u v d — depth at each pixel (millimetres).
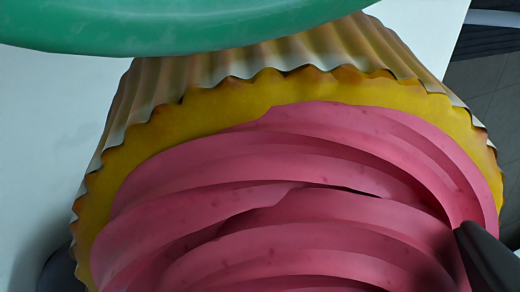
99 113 204
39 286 213
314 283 108
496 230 131
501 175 134
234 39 85
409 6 251
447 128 122
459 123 123
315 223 107
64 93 194
